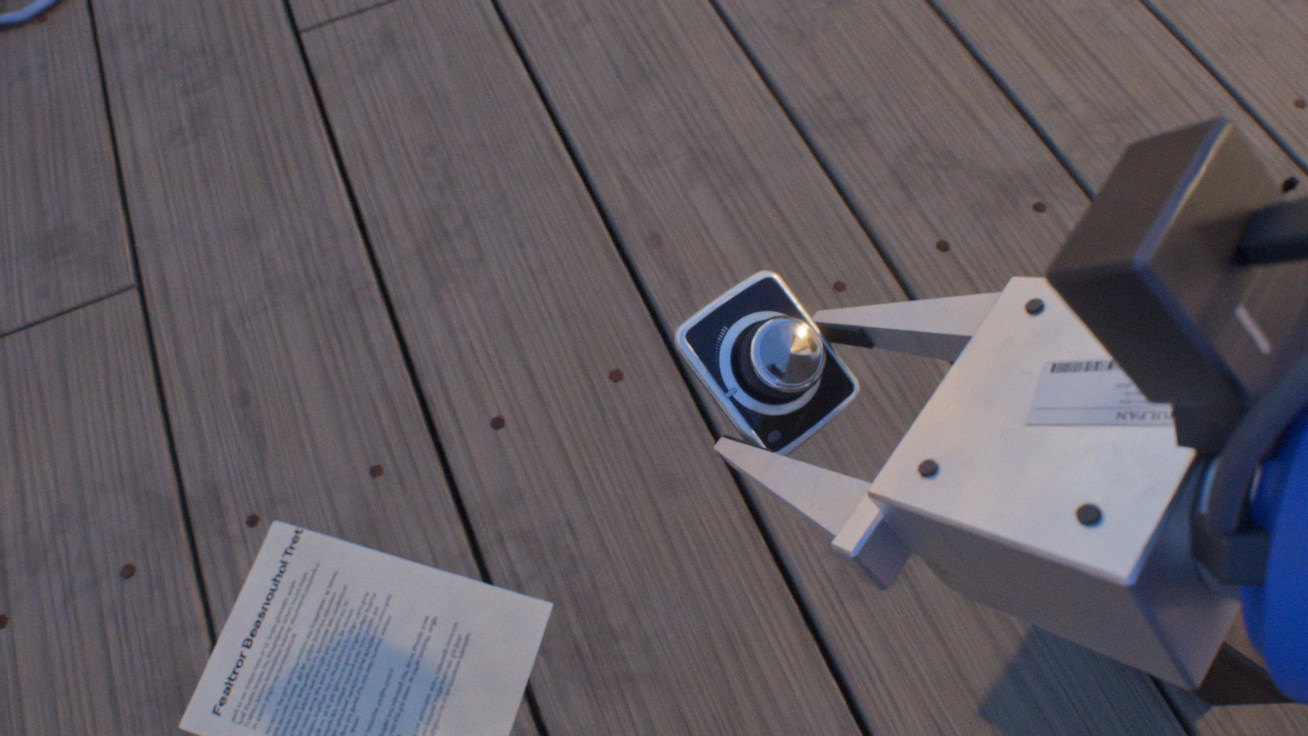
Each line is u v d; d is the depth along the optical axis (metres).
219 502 0.582
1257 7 0.749
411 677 0.530
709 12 0.762
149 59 0.762
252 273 0.660
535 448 0.593
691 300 0.637
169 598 0.556
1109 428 0.216
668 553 0.559
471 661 0.533
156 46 0.769
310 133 0.717
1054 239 0.651
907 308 0.340
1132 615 0.199
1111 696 0.512
